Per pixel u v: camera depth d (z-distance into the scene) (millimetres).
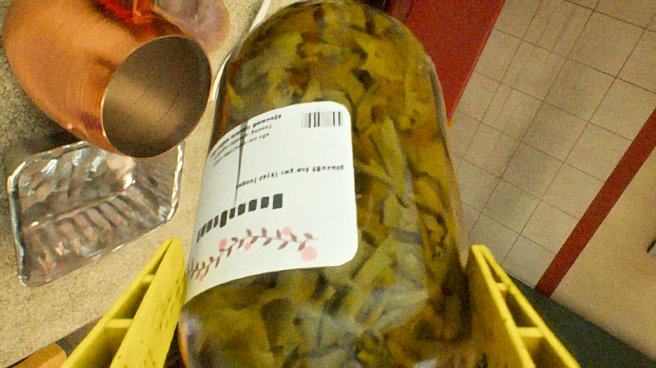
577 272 1662
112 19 257
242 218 136
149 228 440
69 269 383
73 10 260
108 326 106
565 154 1594
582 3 1469
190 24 380
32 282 359
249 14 475
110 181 434
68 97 256
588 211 1598
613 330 1644
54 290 446
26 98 333
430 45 974
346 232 126
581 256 1643
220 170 156
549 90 1574
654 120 1442
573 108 1549
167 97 337
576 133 1562
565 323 1607
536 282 1746
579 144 1565
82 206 421
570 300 1697
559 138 1592
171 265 128
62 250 386
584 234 1621
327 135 144
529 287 1733
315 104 152
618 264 1587
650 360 1576
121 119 333
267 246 127
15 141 342
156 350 118
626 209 1537
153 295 115
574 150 1577
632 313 1600
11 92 323
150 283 120
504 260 1790
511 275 1789
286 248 125
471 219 1821
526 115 1630
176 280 133
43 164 369
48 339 473
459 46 949
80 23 255
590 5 1459
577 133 1560
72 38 253
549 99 1580
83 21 255
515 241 1751
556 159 1612
